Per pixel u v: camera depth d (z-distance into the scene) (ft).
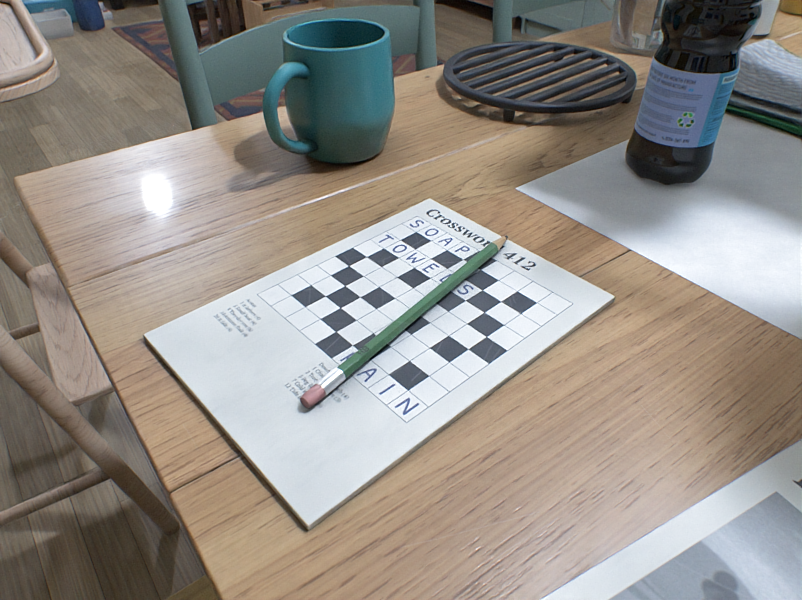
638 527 0.783
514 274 1.177
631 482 0.834
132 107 8.246
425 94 1.927
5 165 6.970
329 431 0.890
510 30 3.313
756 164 1.539
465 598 0.716
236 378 0.973
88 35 10.798
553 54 2.033
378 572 0.741
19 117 8.025
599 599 0.694
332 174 1.524
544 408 0.936
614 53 2.211
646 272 1.199
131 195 1.454
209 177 1.519
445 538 0.774
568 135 1.684
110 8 12.184
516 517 0.795
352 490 0.814
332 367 0.990
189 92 2.310
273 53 2.523
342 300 1.121
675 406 0.936
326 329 1.061
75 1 10.684
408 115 1.801
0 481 3.729
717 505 0.784
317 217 1.369
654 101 1.373
